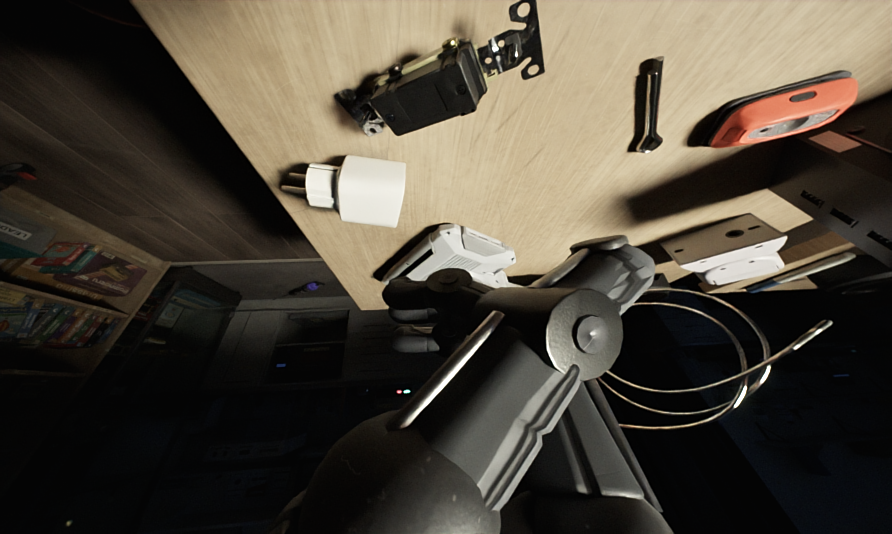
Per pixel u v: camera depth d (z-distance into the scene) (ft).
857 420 6.976
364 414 6.629
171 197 3.389
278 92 0.477
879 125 0.542
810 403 7.210
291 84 0.466
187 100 2.331
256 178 3.188
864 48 0.470
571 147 0.629
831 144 0.574
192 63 0.429
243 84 0.462
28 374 3.025
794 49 0.464
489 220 0.882
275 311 6.507
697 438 6.175
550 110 0.540
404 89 0.386
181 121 2.499
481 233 0.900
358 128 0.551
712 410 0.776
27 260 3.476
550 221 0.910
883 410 7.162
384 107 0.417
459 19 0.399
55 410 3.265
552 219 0.900
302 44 0.415
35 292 3.122
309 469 5.750
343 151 0.600
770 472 6.182
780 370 7.779
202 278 5.227
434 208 0.807
